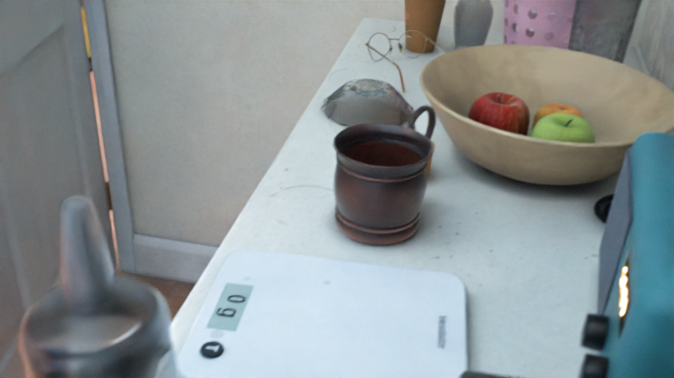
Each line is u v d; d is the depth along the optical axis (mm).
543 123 837
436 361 574
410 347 586
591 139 828
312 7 1655
